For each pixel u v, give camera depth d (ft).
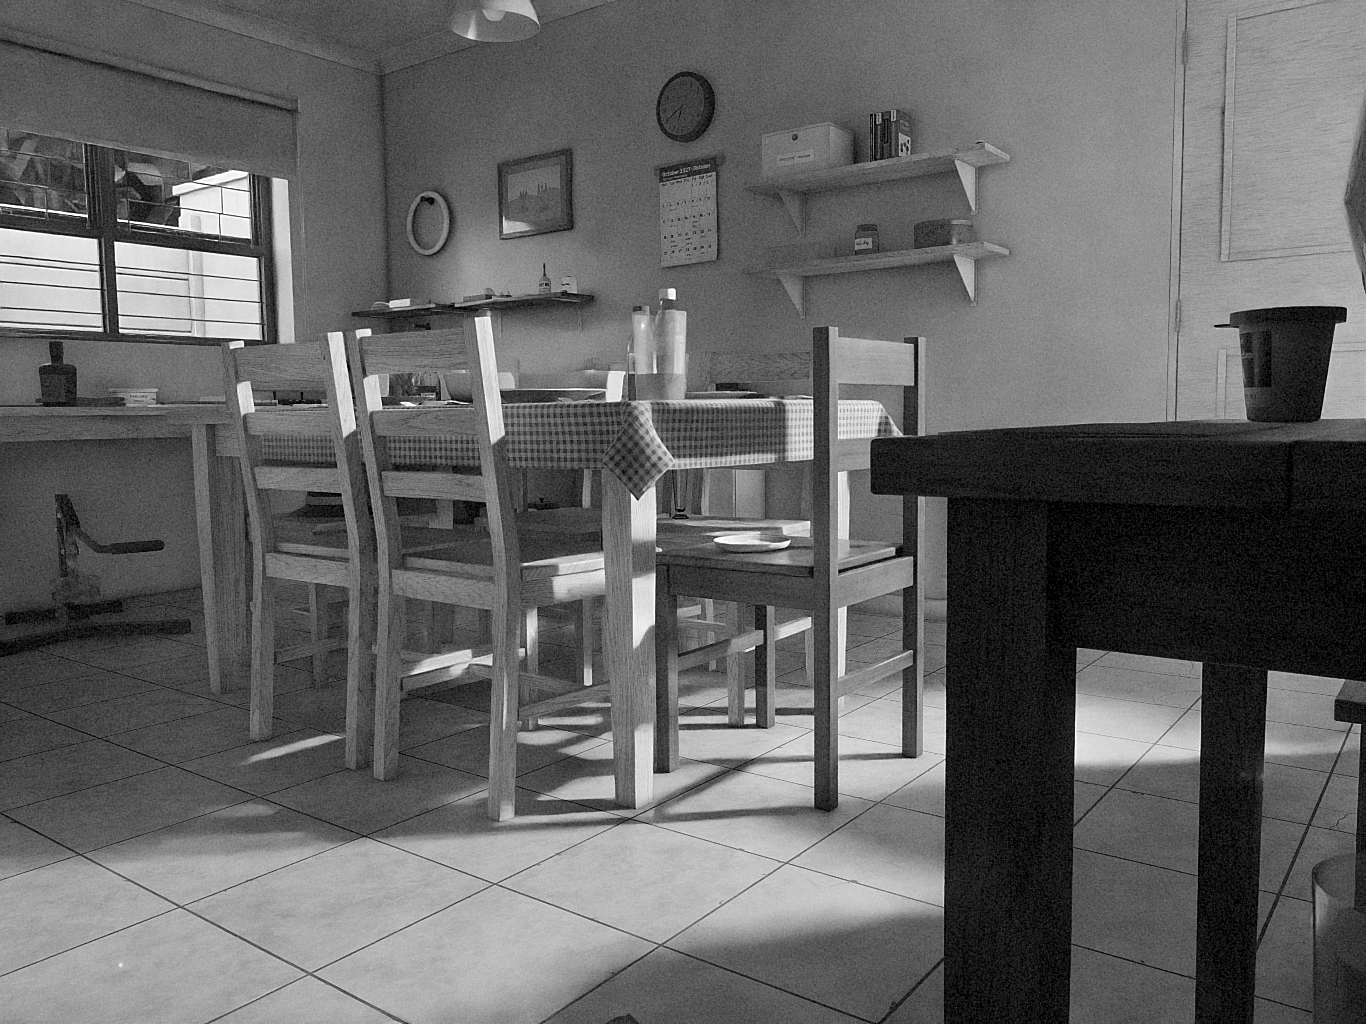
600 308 14.956
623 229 14.600
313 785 6.979
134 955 4.792
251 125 15.587
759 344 13.418
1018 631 1.361
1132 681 9.356
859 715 8.421
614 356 14.867
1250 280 10.080
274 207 16.400
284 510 16.328
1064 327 11.142
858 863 5.667
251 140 15.592
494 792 6.336
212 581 9.203
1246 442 1.102
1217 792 2.758
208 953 4.801
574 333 15.286
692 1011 4.285
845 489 8.368
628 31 14.293
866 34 12.233
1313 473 1.066
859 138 12.383
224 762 7.470
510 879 5.527
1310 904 5.135
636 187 14.410
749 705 8.749
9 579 13.315
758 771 7.139
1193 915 5.039
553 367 15.584
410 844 5.996
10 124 13.043
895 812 6.379
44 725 8.438
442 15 15.485
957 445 1.289
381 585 7.044
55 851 5.963
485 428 6.130
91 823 6.370
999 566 1.370
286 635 11.814
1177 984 4.439
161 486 14.797
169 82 14.622
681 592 6.968
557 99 15.146
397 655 7.069
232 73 15.378
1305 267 9.803
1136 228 10.646
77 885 5.522
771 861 5.706
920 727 7.388
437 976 4.579
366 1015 4.287
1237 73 10.016
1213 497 1.123
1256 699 2.685
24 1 13.187
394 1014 4.292
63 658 10.813
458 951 4.790
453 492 6.480
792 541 7.599
